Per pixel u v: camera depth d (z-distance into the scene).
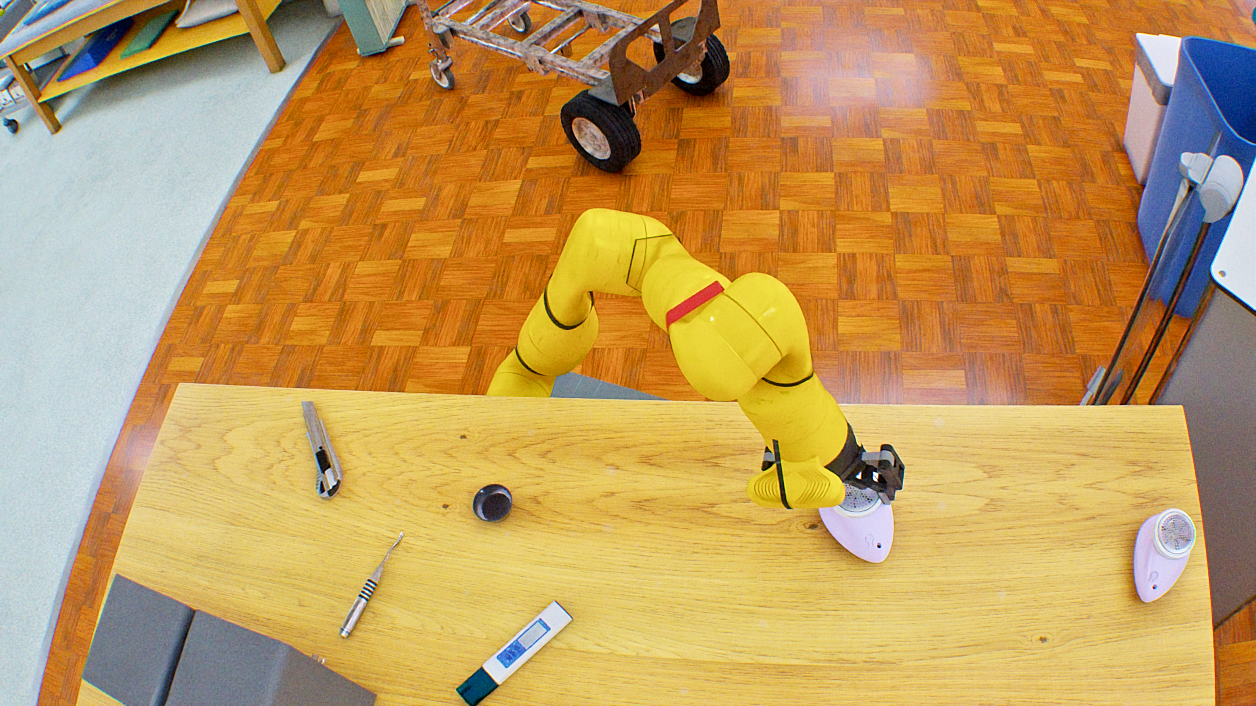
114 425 2.240
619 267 0.902
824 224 2.174
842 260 2.094
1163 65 1.752
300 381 2.187
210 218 2.729
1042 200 2.096
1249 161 1.330
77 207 3.073
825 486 0.723
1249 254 0.861
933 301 1.972
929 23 2.645
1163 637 0.733
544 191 2.434
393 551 0.984
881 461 0.777
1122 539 0.815
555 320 1.010
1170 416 0.885
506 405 1.081
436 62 2.727
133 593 0.760
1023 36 2.542
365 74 3.057
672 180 2.366
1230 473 1.028
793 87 2.529
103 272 2.719
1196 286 1.691
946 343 1.897
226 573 1.001
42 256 2.929
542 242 2.313
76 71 3.427
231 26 3.139
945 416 0.957
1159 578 0.736
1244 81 1.559
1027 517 0.861
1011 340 1.865
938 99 2.398
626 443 1.018
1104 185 2.090
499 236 2.359
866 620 0.836
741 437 0.994
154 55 3.220
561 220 2.350
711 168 2.368
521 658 0.867
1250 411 0.928
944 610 0.823
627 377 2.005
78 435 2.250
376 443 1.082
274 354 2.266
